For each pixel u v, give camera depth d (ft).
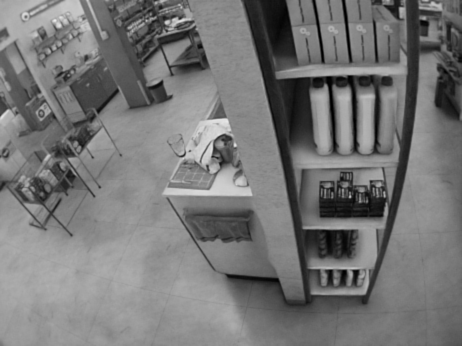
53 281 7.596
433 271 5.151
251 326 5.570
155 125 12.709
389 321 4.771
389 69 2.015
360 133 2.683
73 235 8.916
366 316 5.026
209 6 1.898
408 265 5.489
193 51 17.241
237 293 6.226
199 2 1.886
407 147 2.445
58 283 7.500
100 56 15.848
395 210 3.091
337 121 2.674
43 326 6.382
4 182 13.645
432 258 5.372
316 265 4.527
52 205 10.397
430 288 4.913
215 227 4.561
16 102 16.601
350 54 2.239
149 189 9.599
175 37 15.017
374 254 4.343
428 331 4.277
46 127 17.908
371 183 3.460
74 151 9.165
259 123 2.607
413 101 2.099
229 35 2.050
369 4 1.753
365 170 4.143
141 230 8.336
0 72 14.619
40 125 17.442
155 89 13.707
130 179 10.296
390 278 5.435
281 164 2.971
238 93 2.425
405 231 6.105
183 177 4.758
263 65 2.249
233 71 2.279
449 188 6.475
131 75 13.372
